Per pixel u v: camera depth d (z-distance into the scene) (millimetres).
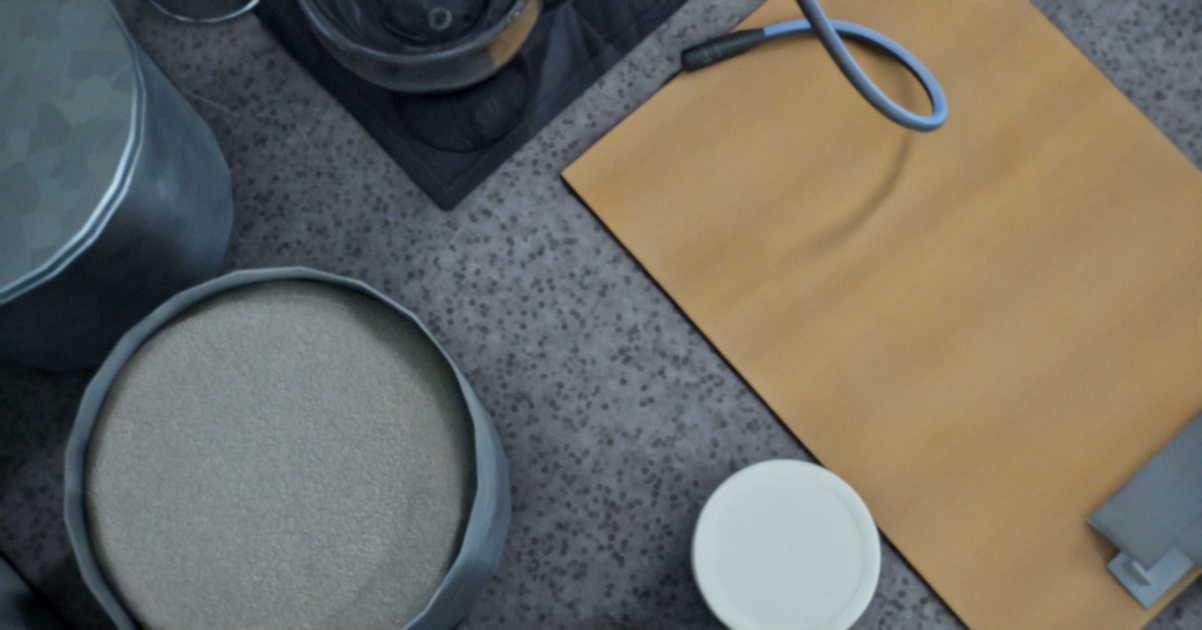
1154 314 636
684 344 639
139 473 503
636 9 673
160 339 513
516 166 658
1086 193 648
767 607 523
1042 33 665
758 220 648
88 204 509
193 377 510
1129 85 662
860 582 525
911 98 659
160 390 509
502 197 655
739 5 673
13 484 629
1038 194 648
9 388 639
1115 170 650
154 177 547
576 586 616
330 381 509
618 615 614
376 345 512
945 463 623
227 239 646
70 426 635
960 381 630
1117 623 607
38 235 506
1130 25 669
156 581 495
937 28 666
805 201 649
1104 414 626
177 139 573
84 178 511
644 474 626
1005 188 649
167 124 561
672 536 621
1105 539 615
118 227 532
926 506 619
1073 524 616
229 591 493
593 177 653
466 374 637
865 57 664
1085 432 625
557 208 653
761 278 642
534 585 617
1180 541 600
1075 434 625
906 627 611
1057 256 642
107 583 499
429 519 498
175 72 670
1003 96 659
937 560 614
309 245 651
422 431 505
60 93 519
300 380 510
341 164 659
